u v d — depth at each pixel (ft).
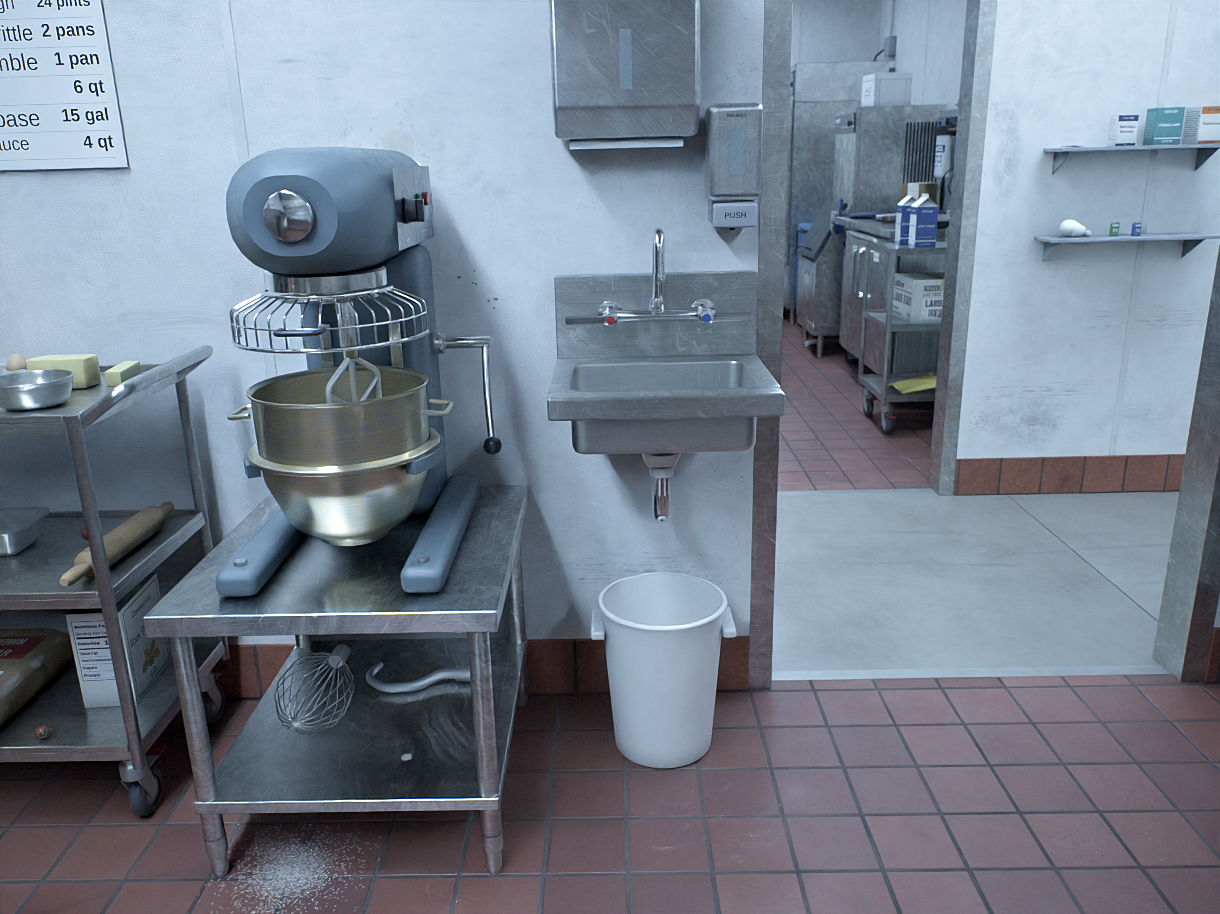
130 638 6.628
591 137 6.290
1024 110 10.820
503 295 6.931
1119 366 11.672
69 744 6.252
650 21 5.963
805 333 22.173
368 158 5.279
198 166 6.690
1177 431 11.906
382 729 6.413
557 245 6.821
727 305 6.786
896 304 15.152
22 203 6.778
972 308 11.485
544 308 6.955
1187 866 5.803
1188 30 10.556
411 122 6.587
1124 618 8.877
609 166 6.658
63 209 6.787
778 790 6.598
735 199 6.406
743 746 7.100
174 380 6.761
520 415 7.195
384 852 6.105
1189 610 7.641
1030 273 11.355
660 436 6.020
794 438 14.840
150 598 6.980
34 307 6.997
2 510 6.799
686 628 6.429
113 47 6.468
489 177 6.689
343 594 5.498
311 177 4.885
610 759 6.988
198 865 6.029
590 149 6.626
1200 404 7.441
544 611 7.673
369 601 5.400
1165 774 6.655
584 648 7.738
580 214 6.756
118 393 5.532
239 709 7.773
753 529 7.439
